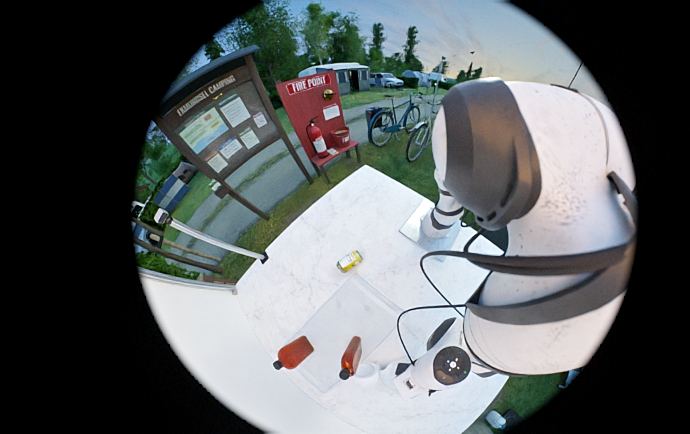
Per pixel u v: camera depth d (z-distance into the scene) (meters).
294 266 0.528
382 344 0.373
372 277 0.525
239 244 1.249
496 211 0.056
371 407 0.192
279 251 0.559
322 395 0.207
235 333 0.225
